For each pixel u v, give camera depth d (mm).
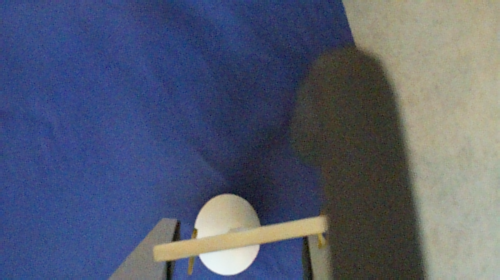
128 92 323
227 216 294
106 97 321
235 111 332
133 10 329
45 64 318
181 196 322
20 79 315
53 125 315
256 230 211
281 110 337
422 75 356
